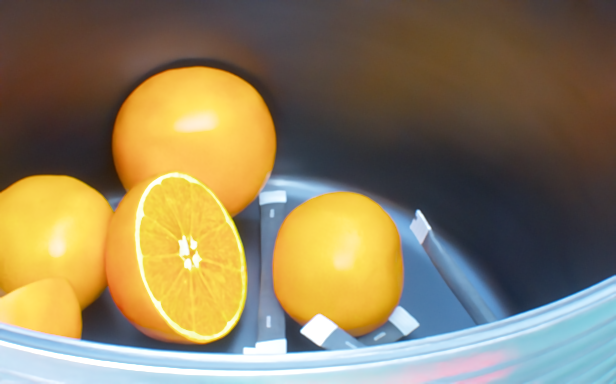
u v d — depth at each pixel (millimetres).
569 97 562
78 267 572
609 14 533
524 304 609
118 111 632
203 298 584
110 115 631
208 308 586
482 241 628
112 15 604
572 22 551
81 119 624
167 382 313
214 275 594
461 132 616
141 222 562
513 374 342
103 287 590
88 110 624
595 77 546
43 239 569
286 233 579
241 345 601
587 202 558
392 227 583
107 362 310
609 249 539
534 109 581
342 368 311
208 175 612
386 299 573
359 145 648
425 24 602
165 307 562
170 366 310
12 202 580
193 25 619
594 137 551
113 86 624
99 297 615
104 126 633
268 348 575
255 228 649
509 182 604
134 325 574
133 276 556
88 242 575
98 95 622
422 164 637
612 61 536
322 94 639
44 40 593
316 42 625
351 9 612
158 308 558
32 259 568
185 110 605
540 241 593
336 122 645
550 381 358
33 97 602
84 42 604
